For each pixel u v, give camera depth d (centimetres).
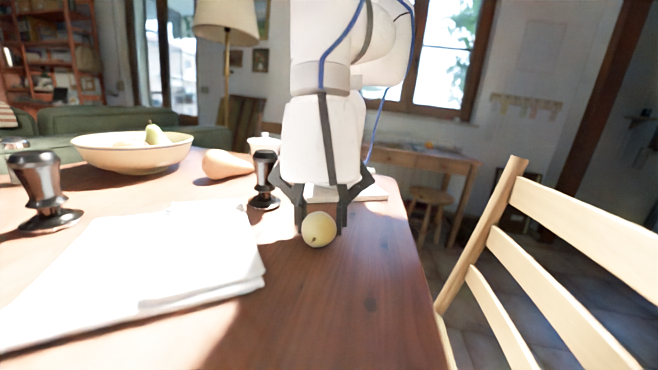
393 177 199.6
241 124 188.9
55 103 226.6
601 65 136.6
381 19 25.1
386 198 44.4
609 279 130.1
